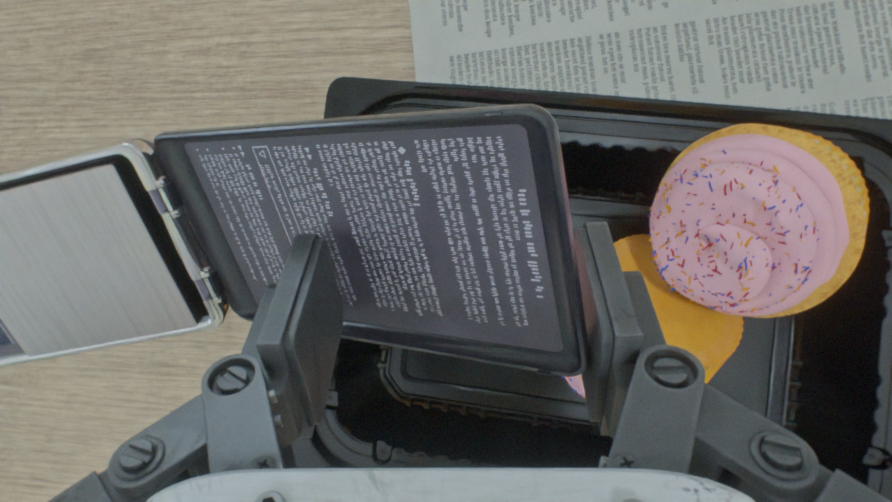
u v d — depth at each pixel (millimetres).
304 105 289
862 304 216
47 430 296
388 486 89
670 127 221
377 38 286
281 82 292
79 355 296
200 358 287
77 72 309
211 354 286
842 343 223
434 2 283
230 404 113
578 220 264
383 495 88
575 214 264
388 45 285
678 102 216
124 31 307
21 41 316
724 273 173
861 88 252
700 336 200
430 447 233
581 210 264
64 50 311
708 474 107
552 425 257
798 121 212
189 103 298
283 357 124
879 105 250
